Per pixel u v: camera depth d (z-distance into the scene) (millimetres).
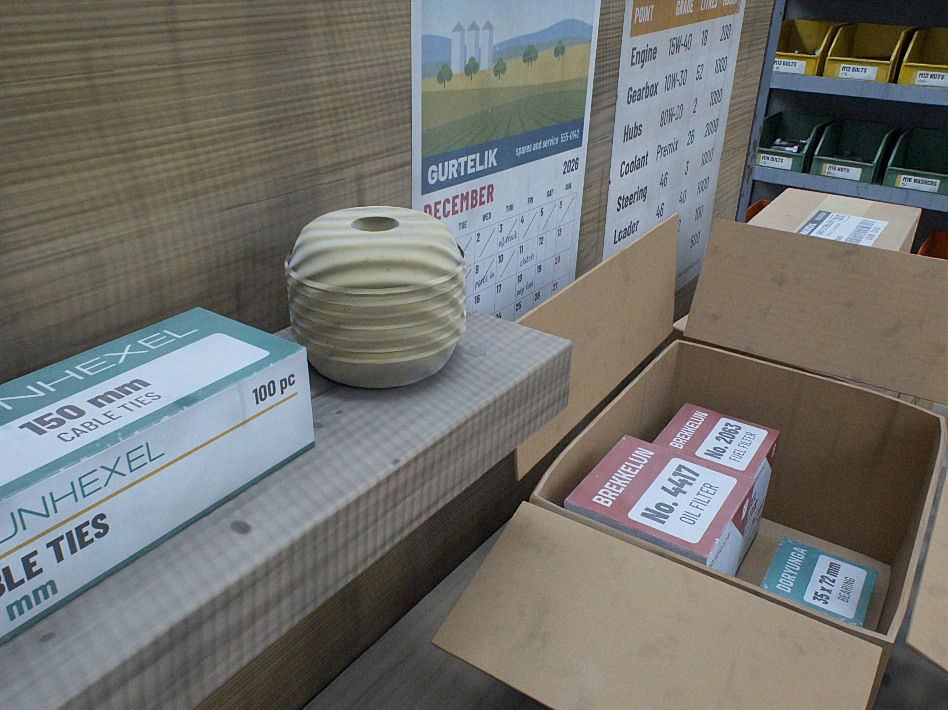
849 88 1977
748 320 749
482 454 409
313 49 436
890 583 706
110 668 253
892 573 719
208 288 425
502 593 504
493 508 772
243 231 433
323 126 458
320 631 598
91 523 273
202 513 314
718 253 761
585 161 720
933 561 501
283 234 457
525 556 521
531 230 678
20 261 343
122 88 357
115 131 360
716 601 478
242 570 290
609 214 791
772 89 2298
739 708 432
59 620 268
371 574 632
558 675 461
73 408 291
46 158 339
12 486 250
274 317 469
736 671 447
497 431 415
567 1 622
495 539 772
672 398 802
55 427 279
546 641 477
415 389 406
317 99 448
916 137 2127
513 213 647
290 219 458
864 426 708
